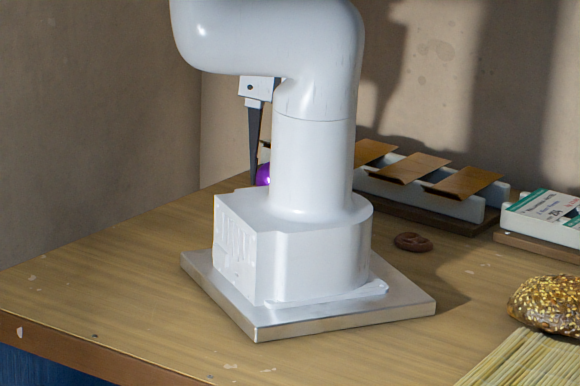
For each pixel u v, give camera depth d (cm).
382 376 137.0
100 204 192.2
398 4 185.9
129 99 191.5
